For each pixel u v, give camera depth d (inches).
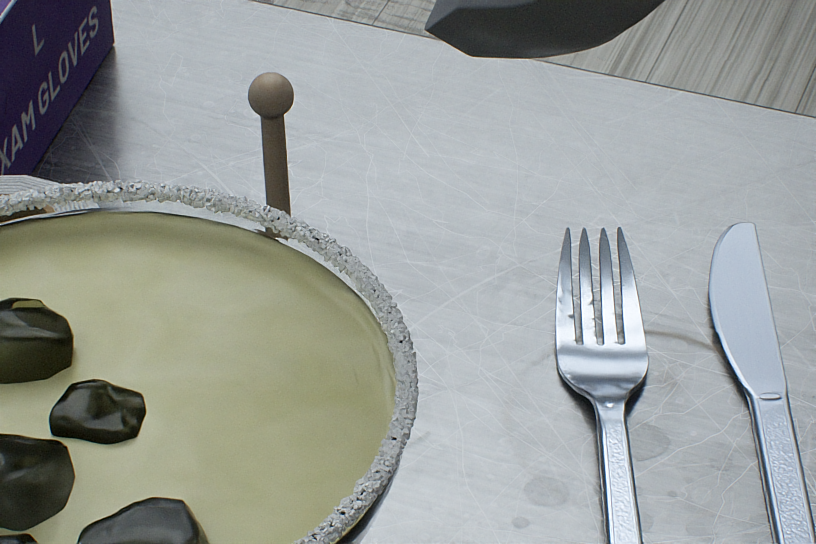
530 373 27.62
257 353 18.45
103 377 18.24
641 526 25.70
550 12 18.28
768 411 26.83
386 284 28.88
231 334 18.62
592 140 31.15
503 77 32.27
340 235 29.62
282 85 24.63
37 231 19.58
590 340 27.91
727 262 28.90
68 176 30.59
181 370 18.30
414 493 26.10
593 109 31.68
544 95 31.94
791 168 30.65
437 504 25.97
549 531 25.65
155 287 19.07
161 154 30.95
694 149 30.98
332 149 31.02
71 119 31.55
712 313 28.19
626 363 27.59
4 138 29.49
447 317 28.40
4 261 19.34
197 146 31.08
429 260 29.23
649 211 29.97
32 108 30.26
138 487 17.32
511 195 30.24
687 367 27.69
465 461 26.49
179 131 31.34
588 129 31.34
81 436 17.70
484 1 18.82
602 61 95.04
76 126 31.43
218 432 17.75
